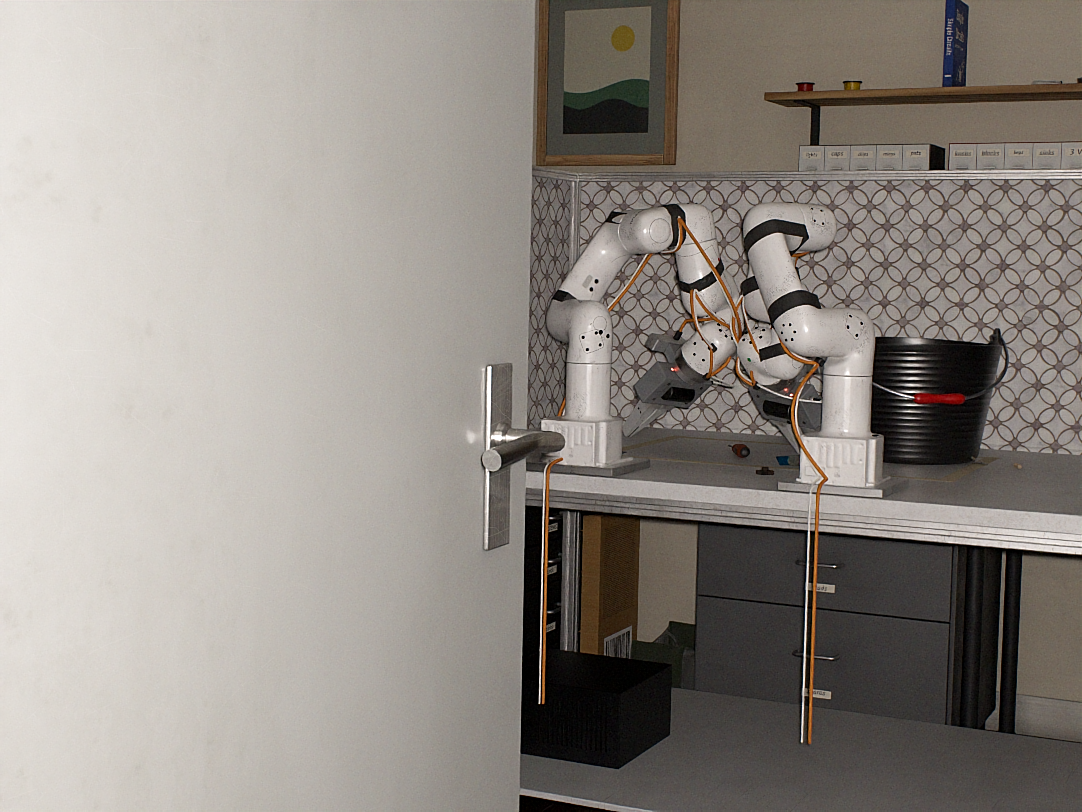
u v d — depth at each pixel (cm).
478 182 128.9
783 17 438.5
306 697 109.5
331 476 110.9
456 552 128.7
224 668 100.6
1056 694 418.3
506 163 133.3
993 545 253.9
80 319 86.9
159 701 94.8
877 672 378.1
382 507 117.5
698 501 273.5
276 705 106.2
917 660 373.9
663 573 463.6
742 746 325.4
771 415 295.2
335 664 112.7
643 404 308.9
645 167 458.4
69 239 85.8
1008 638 414.8
